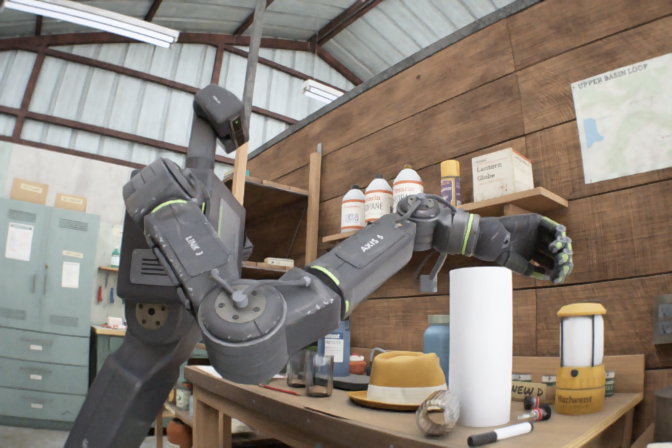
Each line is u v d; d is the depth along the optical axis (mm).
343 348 1247
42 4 1978
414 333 1445
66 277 3082
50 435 2621
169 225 548
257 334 406
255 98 5108
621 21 972
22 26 3266
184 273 481
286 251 2188
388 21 5172
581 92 1075
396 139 1668
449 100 1478
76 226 3192
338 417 784
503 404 699
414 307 1465
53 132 3590
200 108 883
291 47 5492
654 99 893
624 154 960
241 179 1780
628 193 944
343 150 1935
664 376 786
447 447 573
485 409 691
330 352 1245
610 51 1004
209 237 533
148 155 4204
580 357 726
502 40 1319
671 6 837
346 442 741
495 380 702
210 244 522
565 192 1091
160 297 703
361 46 5695
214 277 457
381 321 1579
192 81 4612
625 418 769
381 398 895
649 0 892
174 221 555
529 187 1127
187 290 463
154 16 4157
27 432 2523
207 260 499
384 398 891
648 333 846
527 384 889
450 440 610
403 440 639
